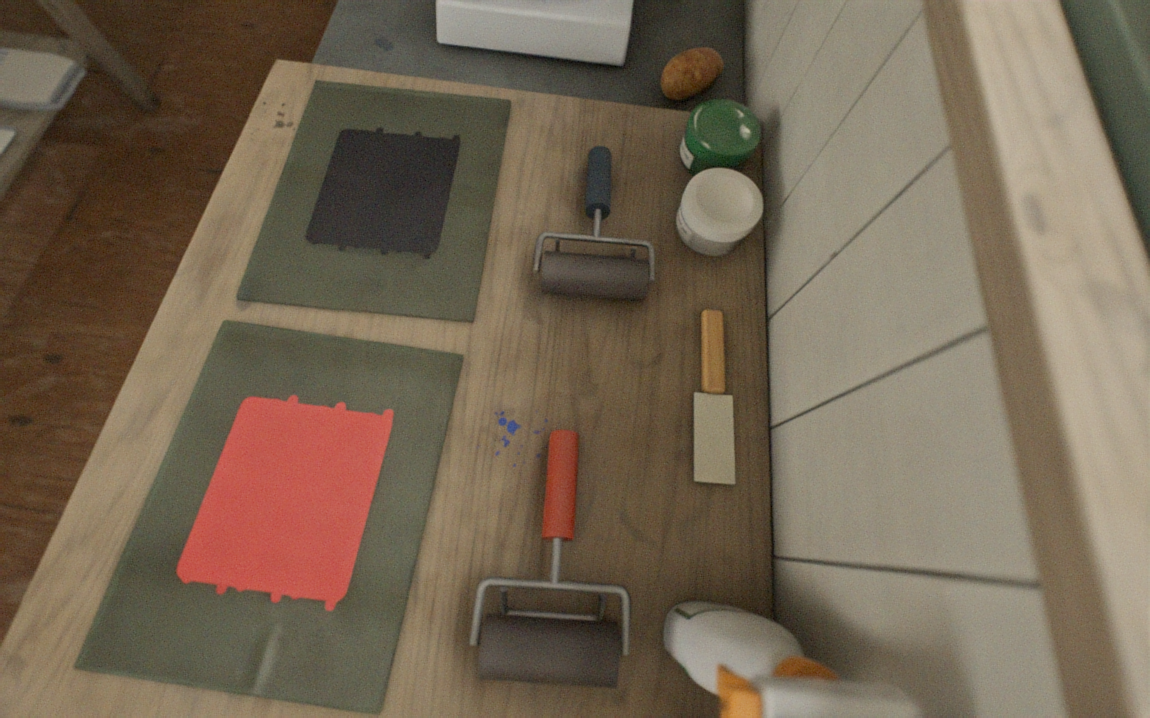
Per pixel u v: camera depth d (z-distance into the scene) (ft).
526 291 1.778
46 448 4.286
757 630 1.127
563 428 1.607
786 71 1.932
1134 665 0.490
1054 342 0.615
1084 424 0.578
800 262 1.589
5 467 4.216
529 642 1.243
